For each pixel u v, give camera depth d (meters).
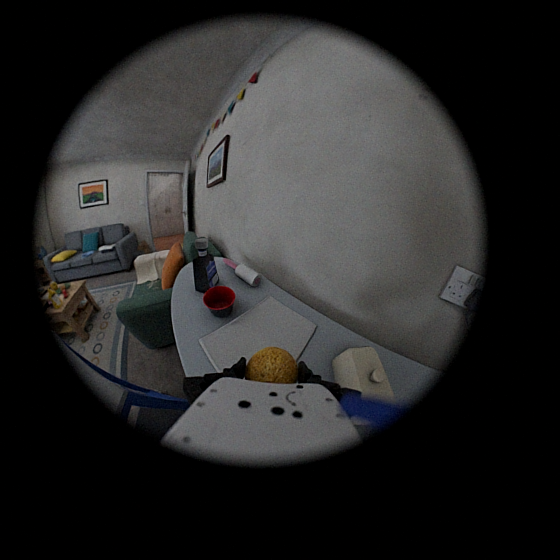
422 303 0.091
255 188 0.510
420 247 0.109
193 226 2.252
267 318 0.257
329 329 0.215
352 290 0.250
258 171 0.475
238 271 0.411
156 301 0.475
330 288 0.304
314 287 0.350
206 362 0.133
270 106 0.331
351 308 0.249
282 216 0.417
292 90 0.229
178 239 3.239
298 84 0.200
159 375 0.311
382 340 0.155
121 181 1.221
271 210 0.455
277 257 0.469
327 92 0.156
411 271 0.126
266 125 0.379
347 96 0.125
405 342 0.097
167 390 0.238
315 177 0.293
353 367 0.084
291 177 0.356
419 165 0.078
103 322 0.374
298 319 0.252
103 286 0.734
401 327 0.122
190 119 0.872
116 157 0.937
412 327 0.096
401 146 0.095
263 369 0.084
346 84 0.103
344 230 0.258
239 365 0.085
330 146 0.230
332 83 0.127
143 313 0.397
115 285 0.878
